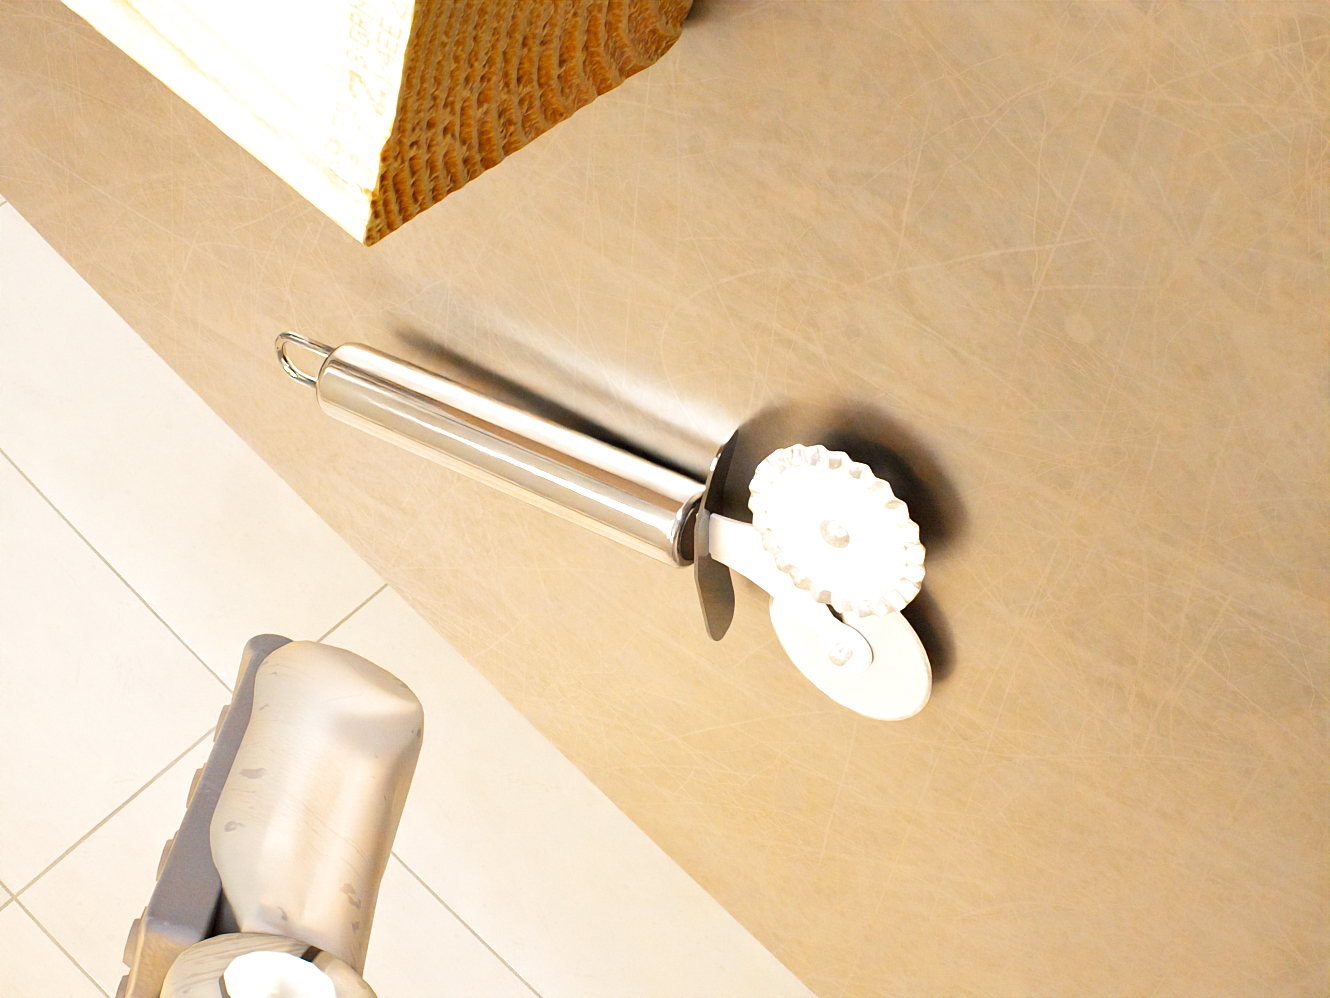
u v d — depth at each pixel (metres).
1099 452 0.392
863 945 0.550
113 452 2.051
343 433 0.569
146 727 1.922
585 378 0.483
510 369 0.500
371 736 0.131
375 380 0.505
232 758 0.125
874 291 0.406
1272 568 0.380
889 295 0.404
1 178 0.616
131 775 1.893
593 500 0.474
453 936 1.923
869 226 0.397
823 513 0.440
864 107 0.380
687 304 0.445
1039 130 0.357
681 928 2.005
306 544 2.074
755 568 0.467
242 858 0.114
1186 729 0.421
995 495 0.418
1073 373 0.385
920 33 0.361
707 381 0.455
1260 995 0.454
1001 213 0.374
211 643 1.987
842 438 0.438
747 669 0.509
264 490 2.088
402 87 0.316
